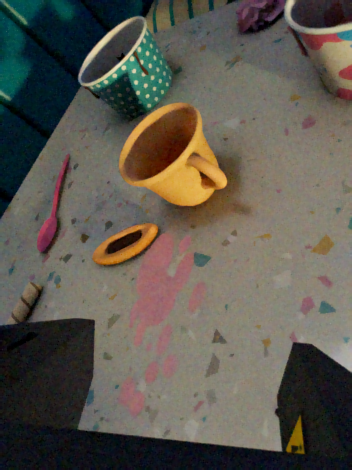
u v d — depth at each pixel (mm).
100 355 259
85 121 477
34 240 400
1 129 933
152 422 209
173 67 407
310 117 252
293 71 286
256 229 232
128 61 345
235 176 267
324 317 182
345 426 56
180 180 237
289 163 243
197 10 992
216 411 191
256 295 210
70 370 58
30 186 479
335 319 178
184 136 268
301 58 287
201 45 394
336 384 65
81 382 69
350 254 189
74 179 415
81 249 338
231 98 316
